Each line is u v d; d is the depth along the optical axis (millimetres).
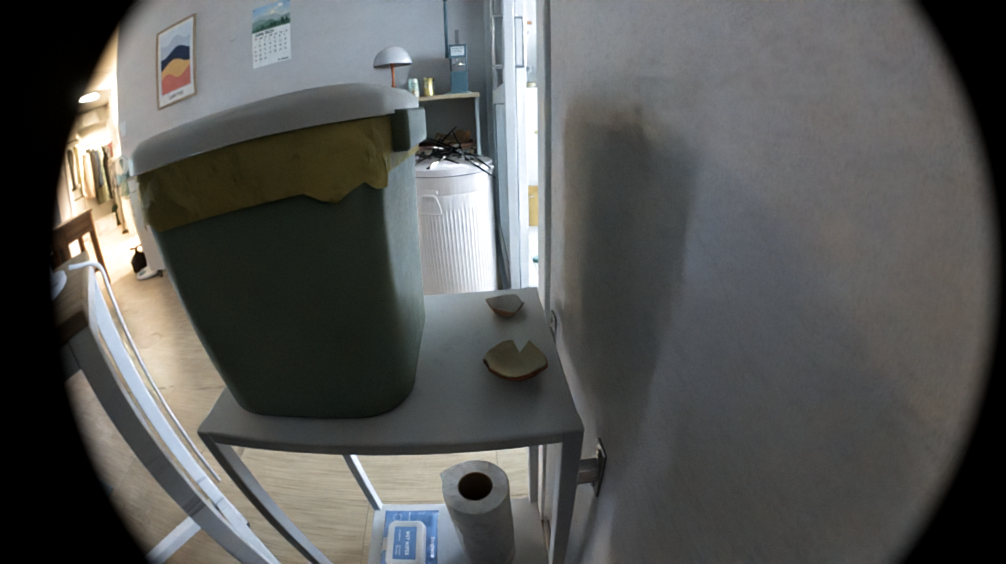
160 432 410
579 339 322
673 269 149
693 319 135
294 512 656
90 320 159
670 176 144
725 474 109
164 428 420
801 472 73
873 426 52
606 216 229
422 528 499
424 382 278
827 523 59
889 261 51
